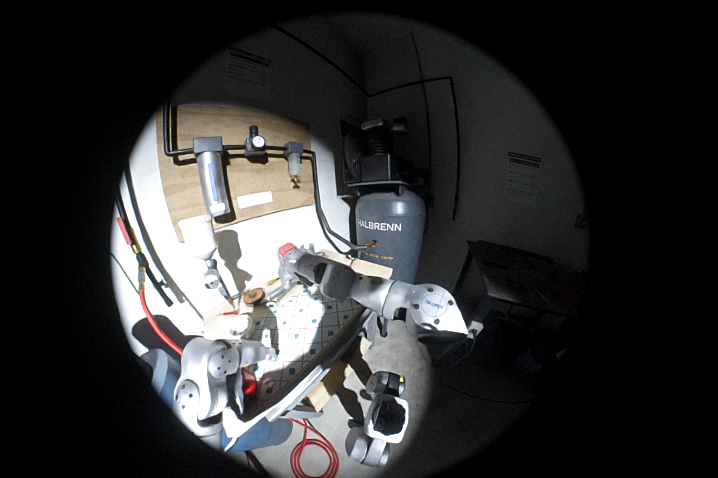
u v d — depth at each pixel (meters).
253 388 0.156
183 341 0.238
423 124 0.750
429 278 1.290
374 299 0.194
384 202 0.661
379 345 1.018
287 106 0.421
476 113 0.460
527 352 0.362
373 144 0.555
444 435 0.261
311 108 0.527
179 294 0.254
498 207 0.665
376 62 0.580
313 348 0.288
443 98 0.538
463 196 0.825
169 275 0.222
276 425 0.300
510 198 0.572
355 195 1.101
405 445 0.274
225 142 0.286
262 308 0.411
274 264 0.634
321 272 0.273
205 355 0.070
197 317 0.311
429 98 0.597
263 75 0.245
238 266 0.473
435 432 0.299
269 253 0.599
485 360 0.493
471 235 0.889
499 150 0.491
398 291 0.182
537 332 0.428
